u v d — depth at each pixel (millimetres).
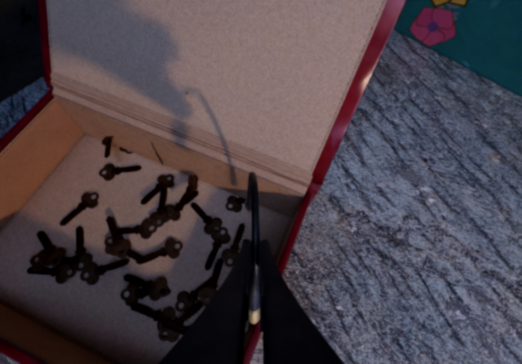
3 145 308
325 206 385
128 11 270
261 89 264
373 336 320
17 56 1546
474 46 480
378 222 378
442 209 390
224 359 78
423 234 374
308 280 343
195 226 357
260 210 370
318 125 262
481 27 456
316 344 84
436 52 525
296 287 339
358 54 229
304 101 257
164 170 388
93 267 327
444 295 342
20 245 338
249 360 231
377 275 349
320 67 241
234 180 336
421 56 519
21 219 351
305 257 354
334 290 339
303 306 330
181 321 307
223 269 336
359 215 381
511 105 477
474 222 384
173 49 272
